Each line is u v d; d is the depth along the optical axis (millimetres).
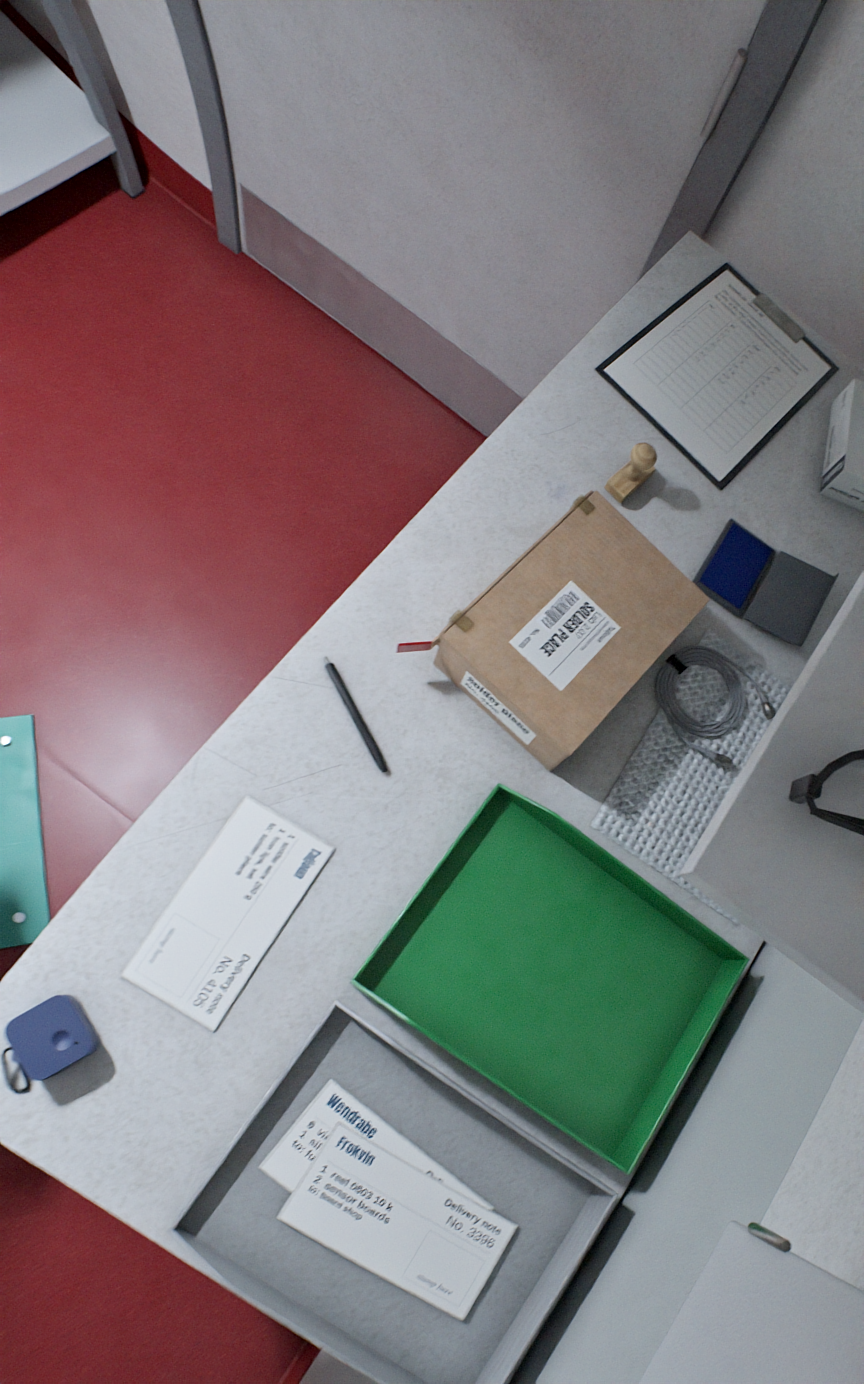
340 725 897
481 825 912
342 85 1442
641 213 1337
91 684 1660
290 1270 756
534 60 1219
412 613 951
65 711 1633
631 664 924
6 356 1759
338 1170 784
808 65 1047
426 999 853
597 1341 725
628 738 994
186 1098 770
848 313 1301
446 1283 787
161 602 1740
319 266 1875
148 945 789
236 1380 1448
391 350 1986
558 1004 891
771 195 1211
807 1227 601
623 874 910
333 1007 809
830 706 572
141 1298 1435
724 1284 457
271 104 1567
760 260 1311
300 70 1470
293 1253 760
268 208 1803
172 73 1687
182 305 1910
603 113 1227
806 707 566
